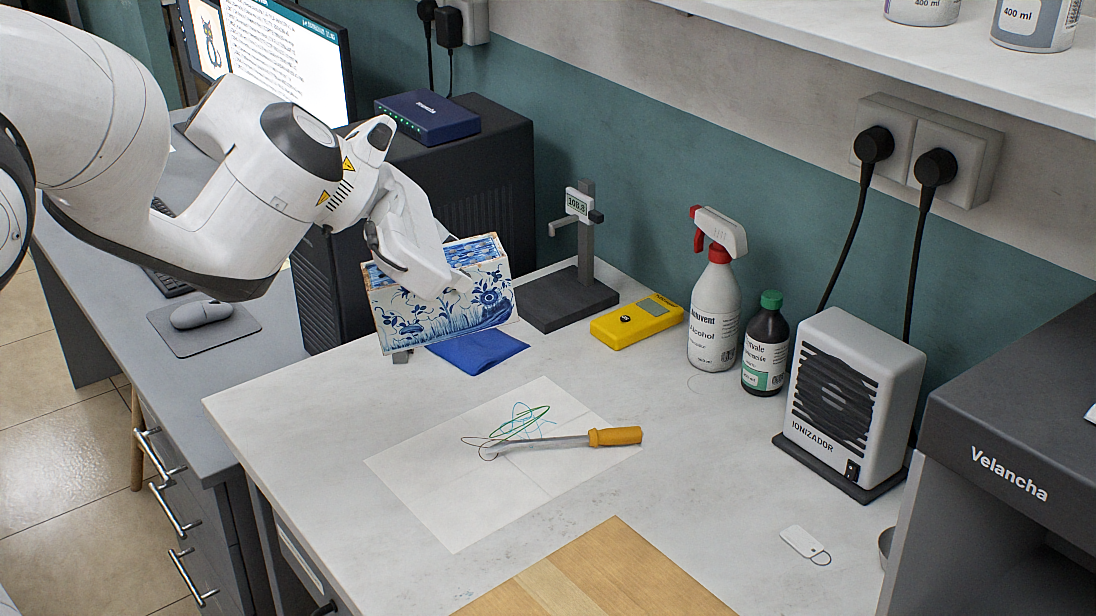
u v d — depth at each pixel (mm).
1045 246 1071
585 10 1564
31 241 2700
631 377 1447
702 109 1425
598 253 1752
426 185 1574
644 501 1230
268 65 2178
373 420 1371
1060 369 840
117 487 2593
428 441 1332
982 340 1173
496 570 1138
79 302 1959
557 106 1708
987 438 782
